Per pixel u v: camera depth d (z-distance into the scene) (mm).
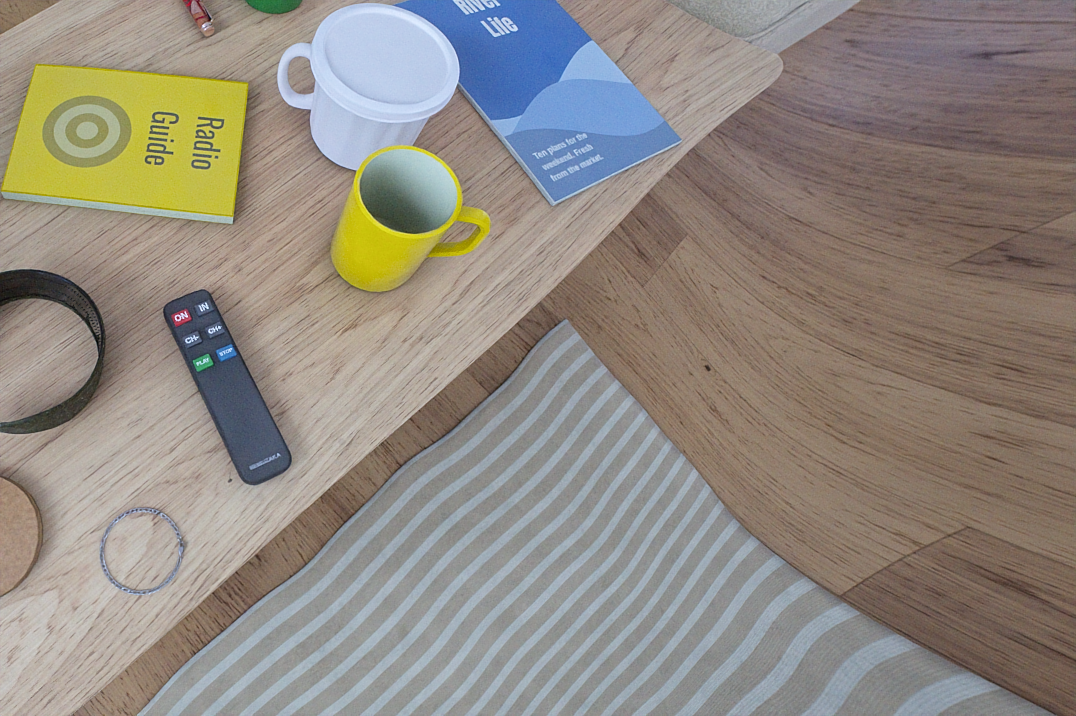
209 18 599
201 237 541
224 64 599
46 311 516
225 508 469
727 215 1075
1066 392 972
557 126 581
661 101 609
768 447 936
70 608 446
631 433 928
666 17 645
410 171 480
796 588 860
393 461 919
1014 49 1155
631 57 627
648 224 1061
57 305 518
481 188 562
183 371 502
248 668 820
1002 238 1051
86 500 469
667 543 879
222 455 482
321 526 888
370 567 862
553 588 861
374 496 892
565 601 855
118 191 538
